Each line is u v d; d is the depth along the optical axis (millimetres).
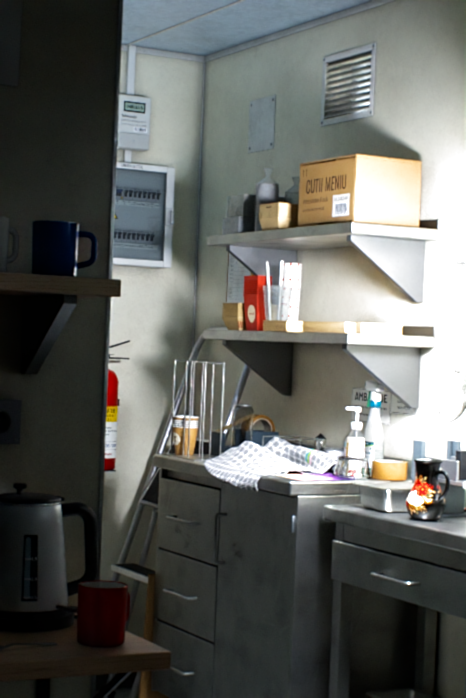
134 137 5268
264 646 4079
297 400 4796
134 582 5225
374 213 4081
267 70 5044
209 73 5426
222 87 5332
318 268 4709
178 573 4560
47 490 2757
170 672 4586
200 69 5453
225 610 4284
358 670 4051
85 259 2782
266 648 4069
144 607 5399
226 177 5281
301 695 3967
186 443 4629
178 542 4567
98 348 2799
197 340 5352
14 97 2709
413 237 4103
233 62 5264
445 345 4104
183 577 4529
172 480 4620
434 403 4140
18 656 2299
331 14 4679
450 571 3489
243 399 5116
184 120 5427
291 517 3974
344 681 3935
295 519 3955
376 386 4202
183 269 5440
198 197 5456
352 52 4567
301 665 3964
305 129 4809
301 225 4296
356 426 4308
